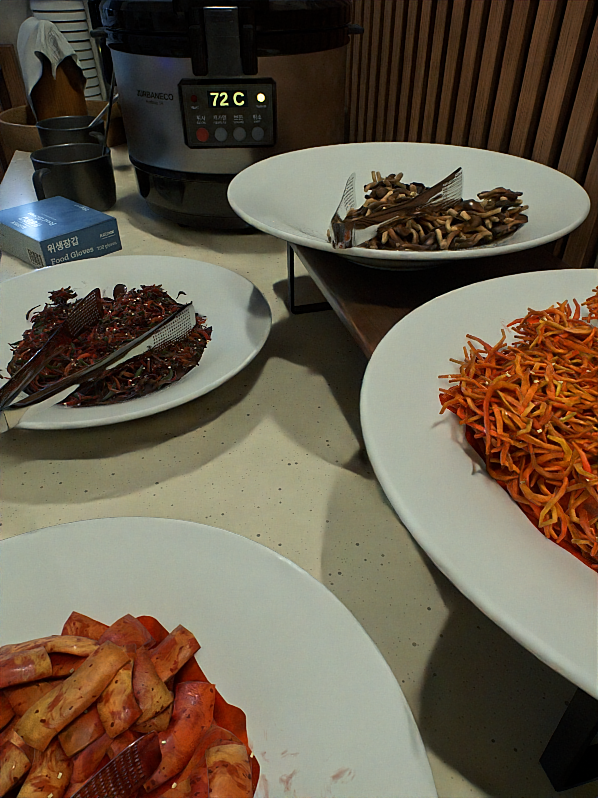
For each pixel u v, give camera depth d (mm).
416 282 501
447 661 342
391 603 373
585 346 293
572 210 482
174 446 496
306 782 260
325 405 541
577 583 212
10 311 602
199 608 325
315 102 794
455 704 322
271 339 638
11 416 423
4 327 586
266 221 471
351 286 496
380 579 387
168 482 462
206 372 502
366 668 282
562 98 549
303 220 556
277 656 300
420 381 298
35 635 322
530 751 303
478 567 198
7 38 1506
